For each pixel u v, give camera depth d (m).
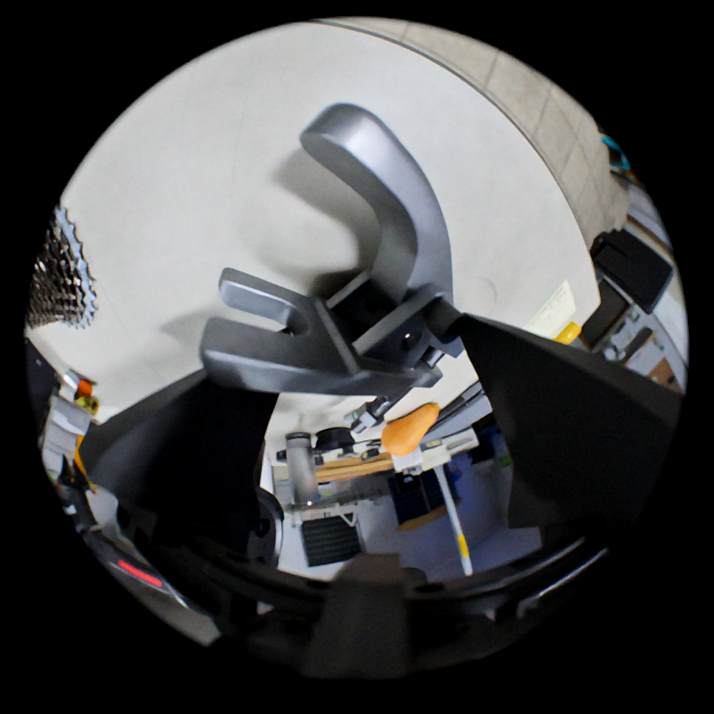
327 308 0.087
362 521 1.950
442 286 0.073
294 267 0.086
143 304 0.069
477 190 0.065
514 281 0.121
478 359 0.059
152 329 0.083
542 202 0.066
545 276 0.121
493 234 0.087
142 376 0.110
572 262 0.109
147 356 0.097
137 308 0.069
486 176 0.059
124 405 0.134
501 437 2.610
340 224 0.075
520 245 0.094
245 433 0.051
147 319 0.077
